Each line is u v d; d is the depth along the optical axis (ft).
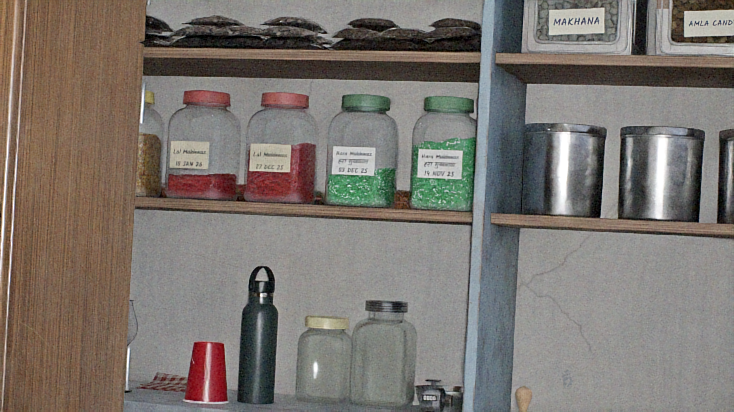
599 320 9.803
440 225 10.121
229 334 10.510
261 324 9.635
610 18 8.931
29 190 5.089
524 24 9.051
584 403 9.809
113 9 5.631
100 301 5.635
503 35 9.177
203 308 10.571
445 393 9.517
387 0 10.287
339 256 10.309
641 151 8.922
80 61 5.399
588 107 9.876
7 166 4.954
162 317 10.655
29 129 5.070
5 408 4.996
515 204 9.775
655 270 9.716
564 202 9.029
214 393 9.509
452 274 10.086
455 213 9.117
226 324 10.519
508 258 9.630
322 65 9.558
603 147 9.179
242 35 10.571
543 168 9.077
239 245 10.514
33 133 5.098
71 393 5.443
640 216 8.909
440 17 10.178
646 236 9.740
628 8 8.864
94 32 5.492
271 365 9.674
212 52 9.492
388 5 10.283
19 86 4.998
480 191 8.878
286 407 9.530
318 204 9.972
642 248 9.745
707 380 9.597
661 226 8.772
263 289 9.674
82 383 5.522
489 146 8.927
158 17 10.755
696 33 8.746
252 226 10.493
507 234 9.564
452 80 10.019
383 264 10.221
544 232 9.925
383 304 9.788
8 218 4.964
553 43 8.985
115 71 5.670
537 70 9.218
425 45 9.246
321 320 9.915
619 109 9.819
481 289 8.887
